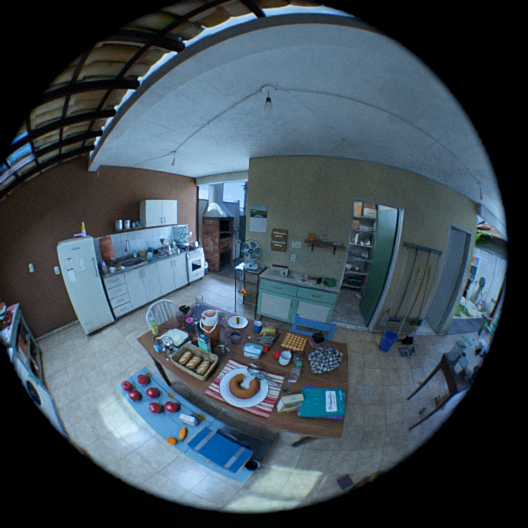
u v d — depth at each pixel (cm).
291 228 231.9
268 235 251.3
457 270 101.5
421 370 79.4
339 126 100.6
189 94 71.9
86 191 153.4
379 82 28.3
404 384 77.9
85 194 153.2
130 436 40.2
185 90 66.1
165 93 55.9
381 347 152.8
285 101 82.6
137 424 57.8
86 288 140.7
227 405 59.8
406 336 144.3
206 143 172.8
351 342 184.1
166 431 46.6
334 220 199.9
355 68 27.6
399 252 159.5
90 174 150.5
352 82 40.8
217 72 51.9
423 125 35.9
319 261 222.4
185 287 350.3
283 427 45.3
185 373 78.1
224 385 72.2
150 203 255.4
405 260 150.7
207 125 125.7
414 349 118.3
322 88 57.6
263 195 240.1
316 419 46.7
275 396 66.0
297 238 230.9
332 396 57.2
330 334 116.5
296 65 41.7
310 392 63.4
